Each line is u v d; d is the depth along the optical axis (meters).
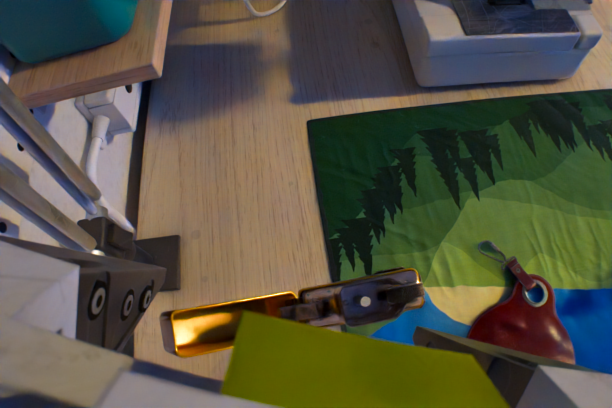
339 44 0.409
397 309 0.105
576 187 0.324
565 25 0.306
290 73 0.398
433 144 0.351
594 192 0.320
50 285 0.053
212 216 0.341
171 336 0.099
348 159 0.352
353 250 0.318
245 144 0.367
